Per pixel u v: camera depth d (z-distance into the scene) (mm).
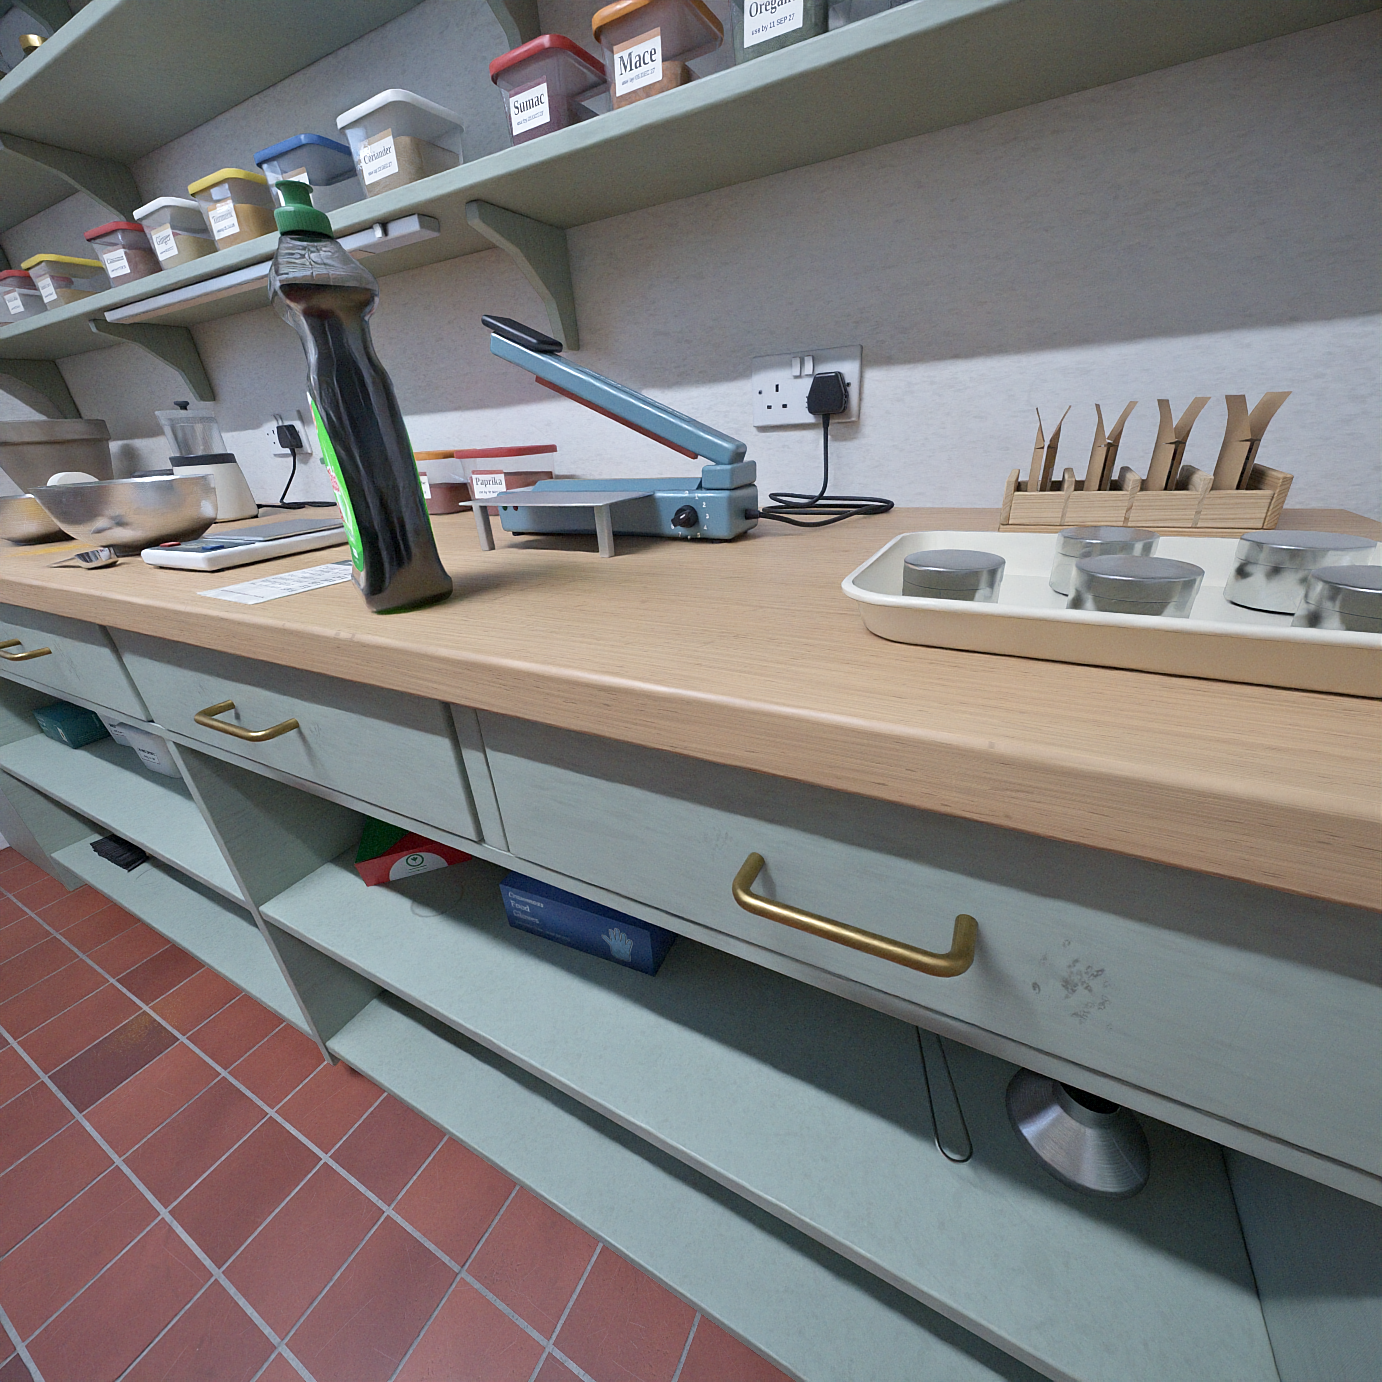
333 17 824
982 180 616
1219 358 587
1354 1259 346
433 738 441
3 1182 926
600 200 738
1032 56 494
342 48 891
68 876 1526
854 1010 644
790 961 359
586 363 908
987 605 283
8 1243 854
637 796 360
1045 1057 299
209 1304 778
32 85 936
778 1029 629
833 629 354
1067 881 253
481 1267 793
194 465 1044
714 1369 696
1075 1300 430
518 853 450
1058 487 612
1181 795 202
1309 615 264
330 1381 707
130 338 1242
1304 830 189
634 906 412
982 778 233
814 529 664
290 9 805
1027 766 222
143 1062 1091
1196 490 496
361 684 459
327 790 571
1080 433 661
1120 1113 508
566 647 354
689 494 613
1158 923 242
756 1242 704
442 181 687
